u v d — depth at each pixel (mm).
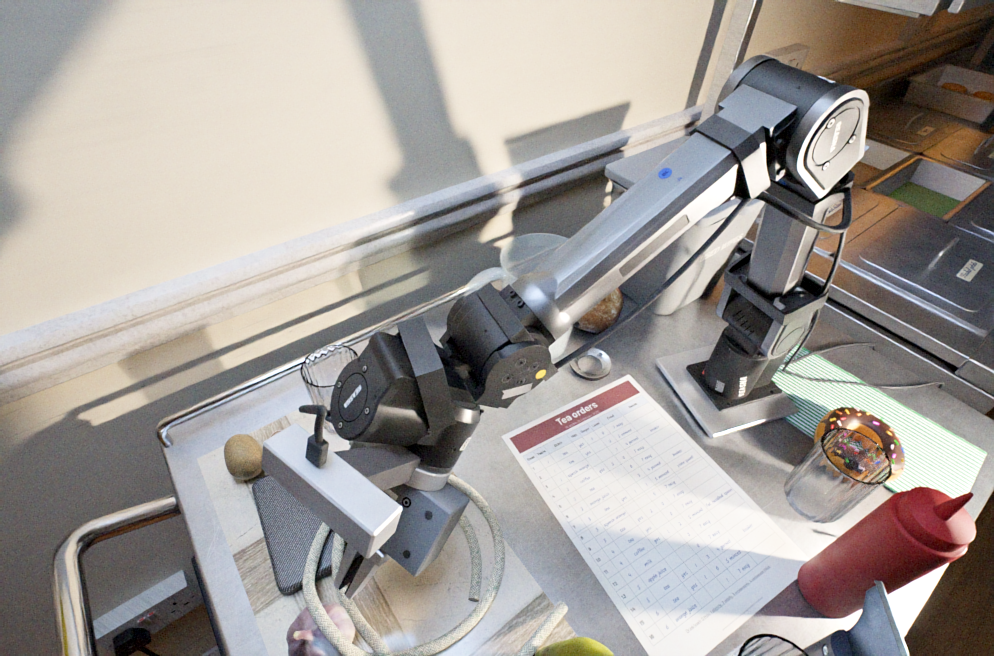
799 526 546
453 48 636
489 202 806
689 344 745
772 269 499
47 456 618
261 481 548
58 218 486
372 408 325
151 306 566
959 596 1360
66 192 478
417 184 724
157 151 504
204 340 658
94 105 454
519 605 480
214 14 469
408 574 498
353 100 596
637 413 650
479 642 457
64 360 545
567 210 979
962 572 1407
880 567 405
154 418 680
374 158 658
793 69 352
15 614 726
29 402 568
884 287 891
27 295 507
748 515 553
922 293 872
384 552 406
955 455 613
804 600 491
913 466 601
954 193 1257
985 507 1553
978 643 1278
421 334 348
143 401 655
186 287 581
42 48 413
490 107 725
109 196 501
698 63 966
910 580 400
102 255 528
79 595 459
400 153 677
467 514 544
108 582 802
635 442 618
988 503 1563
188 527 526
